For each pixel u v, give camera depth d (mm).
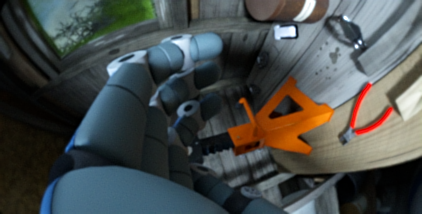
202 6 387
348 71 242
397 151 125
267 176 732
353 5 156
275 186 715
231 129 407
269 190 703
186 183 92
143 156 63
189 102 152
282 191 700
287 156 592
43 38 175
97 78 496
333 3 205
